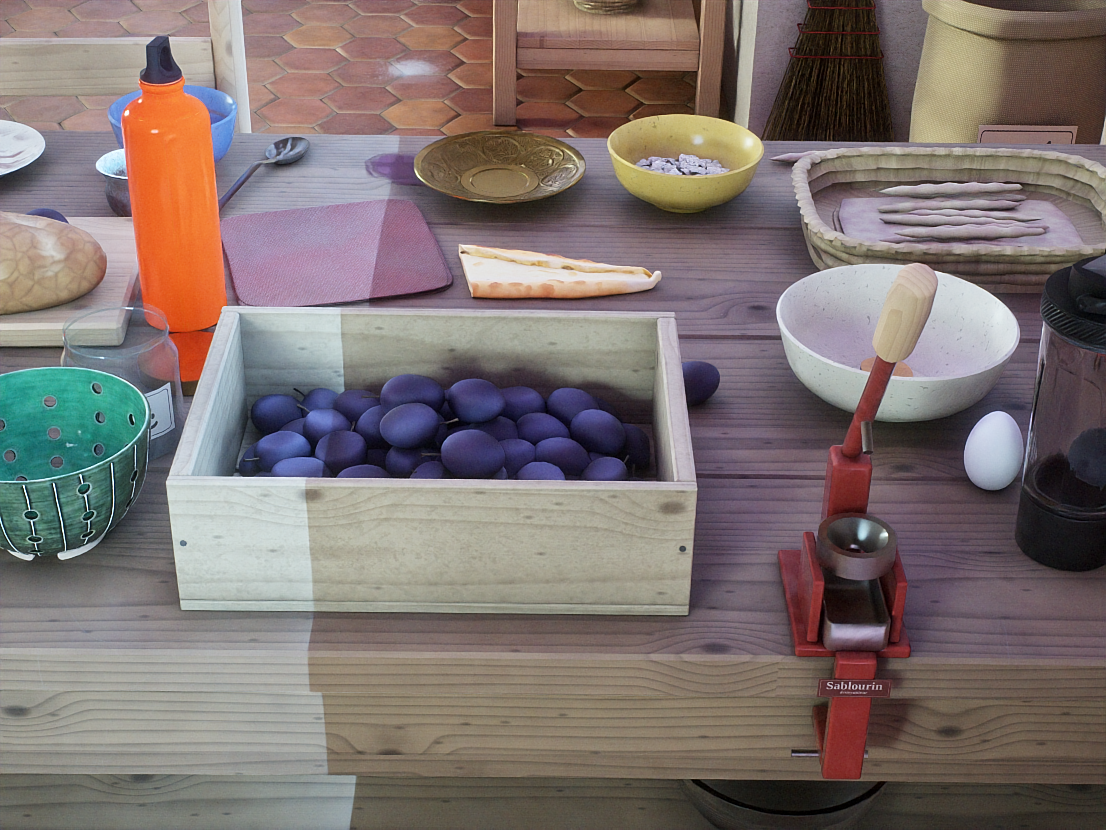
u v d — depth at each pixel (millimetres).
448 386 1453
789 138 3643
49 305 1584
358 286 1677
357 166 1921
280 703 1331
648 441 1398
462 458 1287
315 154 1946
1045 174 1861
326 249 1737
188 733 1346
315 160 1933
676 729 1345
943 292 1565
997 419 1387
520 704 1332
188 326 1603
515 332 1427
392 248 1746
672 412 1298
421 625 1261
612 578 1255
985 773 1369
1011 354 1452
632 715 1338
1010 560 1338
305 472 1308
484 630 1257
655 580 1256
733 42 3976
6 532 1262
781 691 1252
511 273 1696
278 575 1253
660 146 1900
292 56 4289
